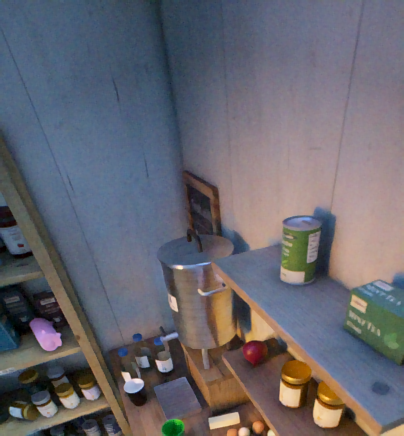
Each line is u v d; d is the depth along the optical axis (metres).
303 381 0.754
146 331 1.687
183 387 1.434
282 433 0.777
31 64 0.972
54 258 1.258
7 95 0.989
